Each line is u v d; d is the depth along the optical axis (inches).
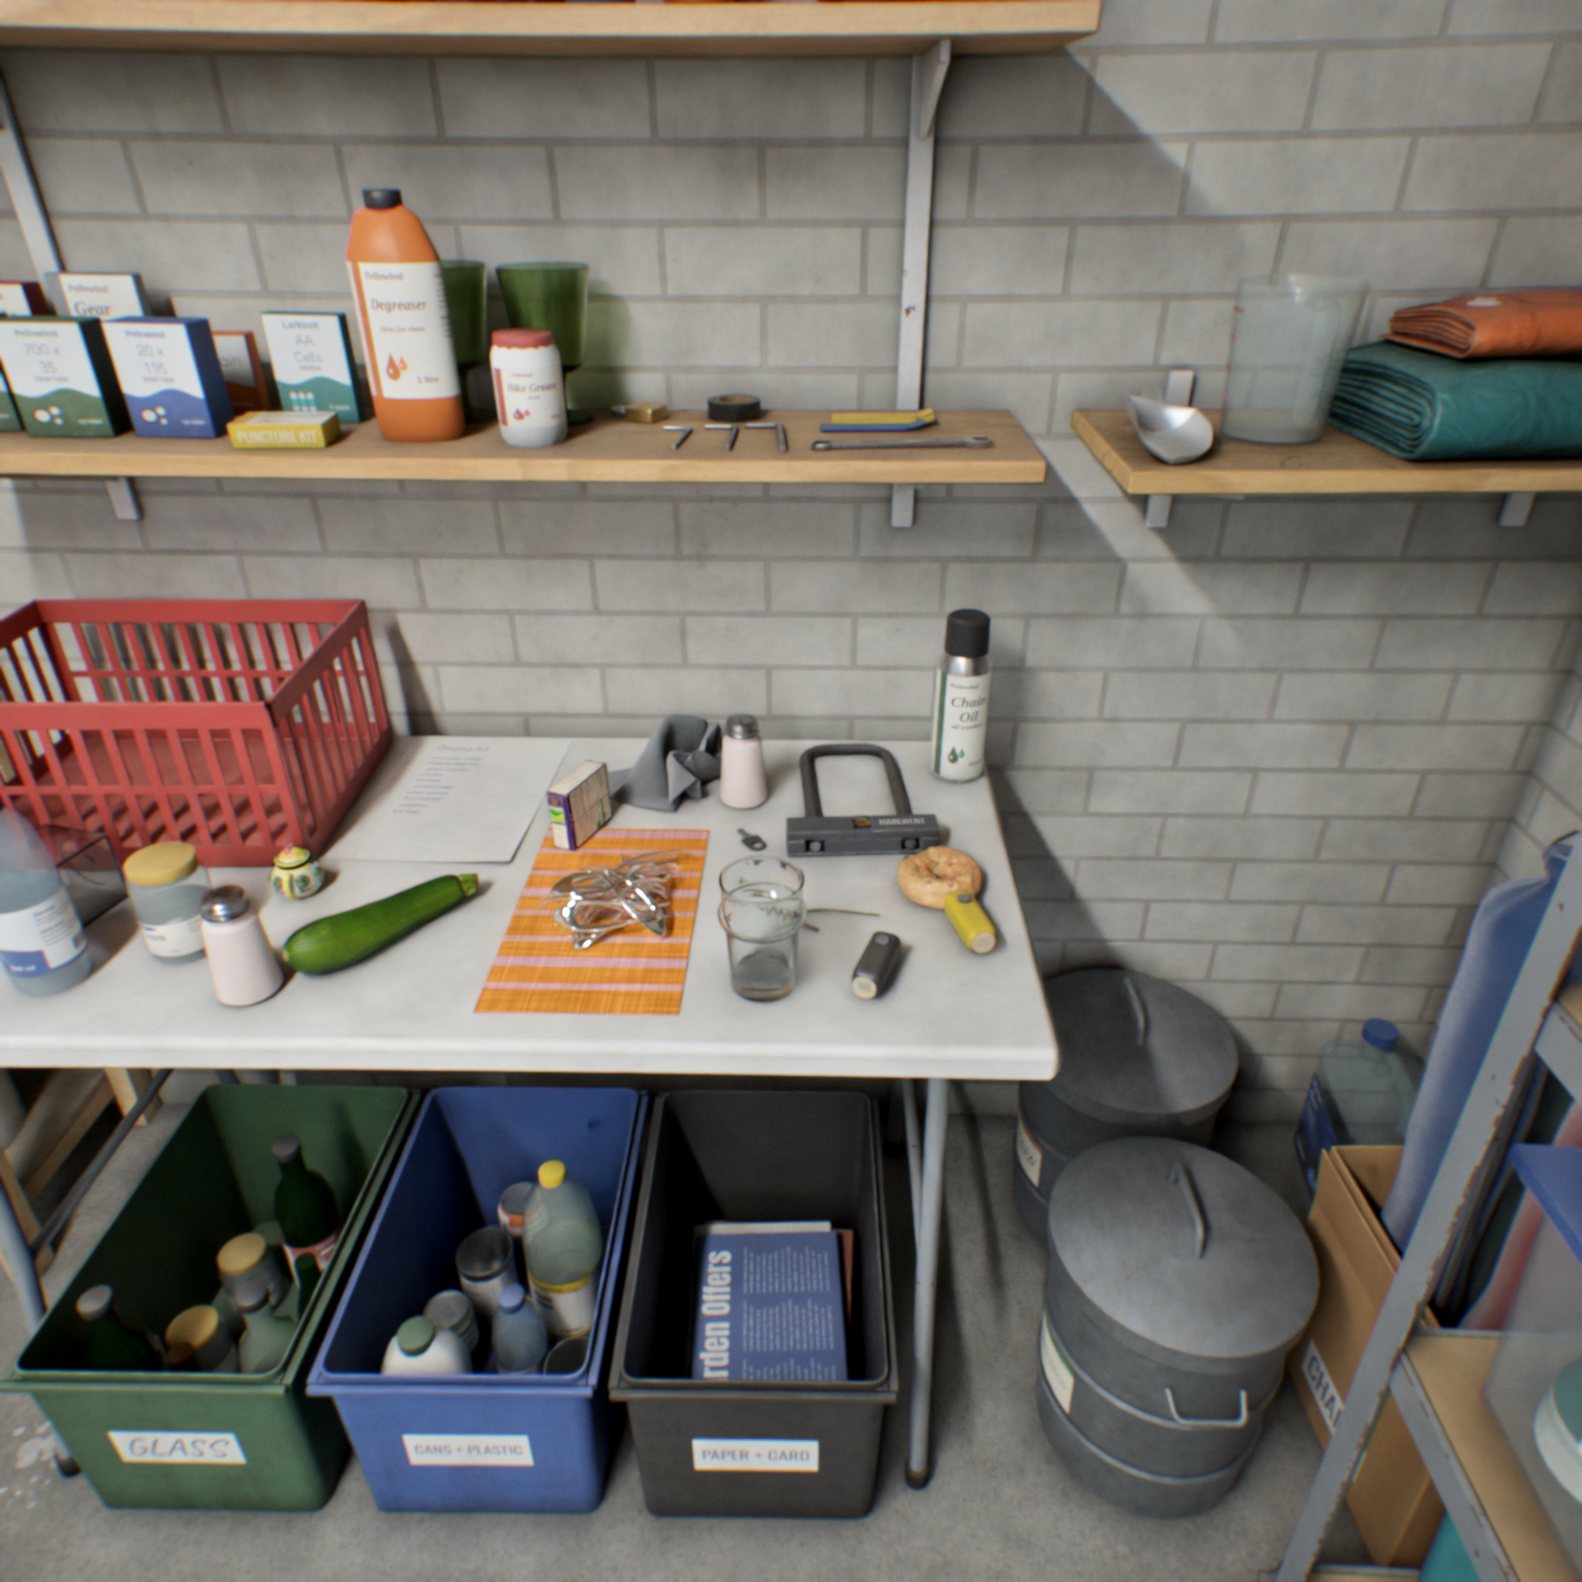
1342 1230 52.85
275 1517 53.28
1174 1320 46.40
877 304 49.52
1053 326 49.79
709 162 46.98
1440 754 59.98
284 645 58.59
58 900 40.13
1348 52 44.64
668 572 55.98
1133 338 49.96
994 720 59.65
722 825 51.16
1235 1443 50.52
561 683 59.25
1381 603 55.84
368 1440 50.09
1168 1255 48.23
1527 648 56.85
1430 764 60.30
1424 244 47.90
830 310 49.69
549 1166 55.46
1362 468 41.28
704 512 54.40
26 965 40.13
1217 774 60.95
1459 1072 46.54
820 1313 58.14
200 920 42.20
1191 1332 46.08
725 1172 64.29
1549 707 58.45
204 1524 53.09
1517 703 58.38
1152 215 47.55
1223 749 60.17
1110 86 45.32
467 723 60.61
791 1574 50.96
